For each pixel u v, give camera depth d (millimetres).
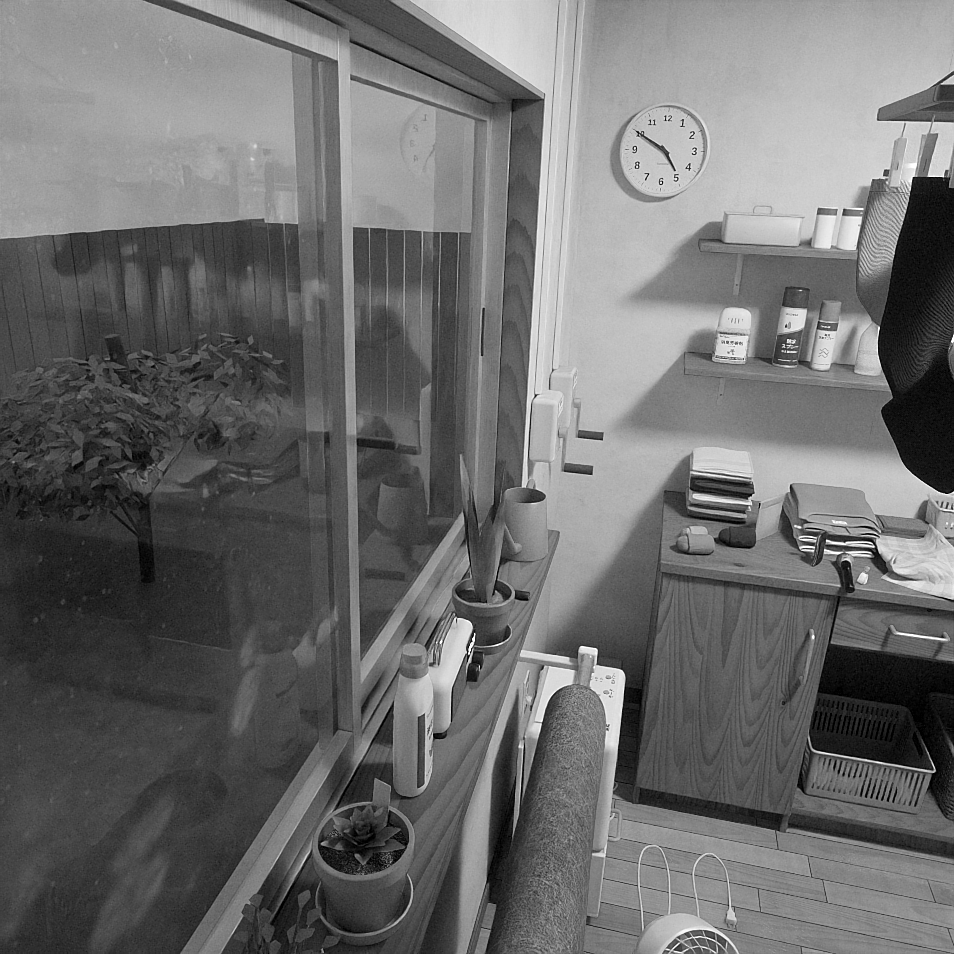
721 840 2227
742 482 2258
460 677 1135
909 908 2037
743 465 2273
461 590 1356
